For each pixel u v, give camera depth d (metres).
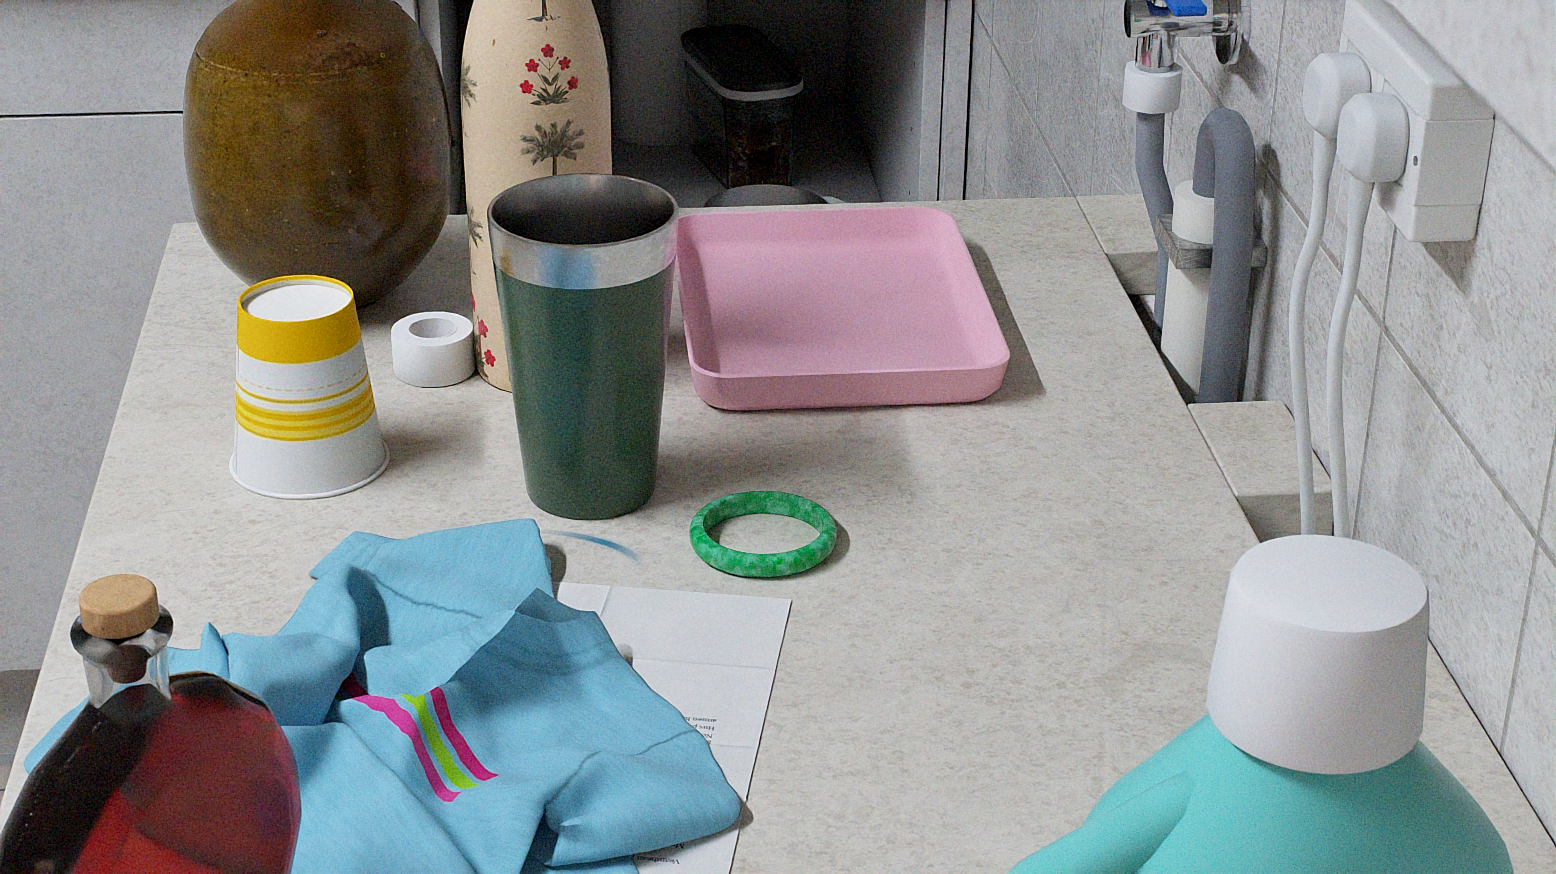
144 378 1.342
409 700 1.013
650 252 1.144
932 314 1.414
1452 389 1.086
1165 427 1.299
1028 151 2.005
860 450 1.275
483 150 1.269
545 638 1.072
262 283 1.234
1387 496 1.176
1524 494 1.011
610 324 1.151
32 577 2.399
